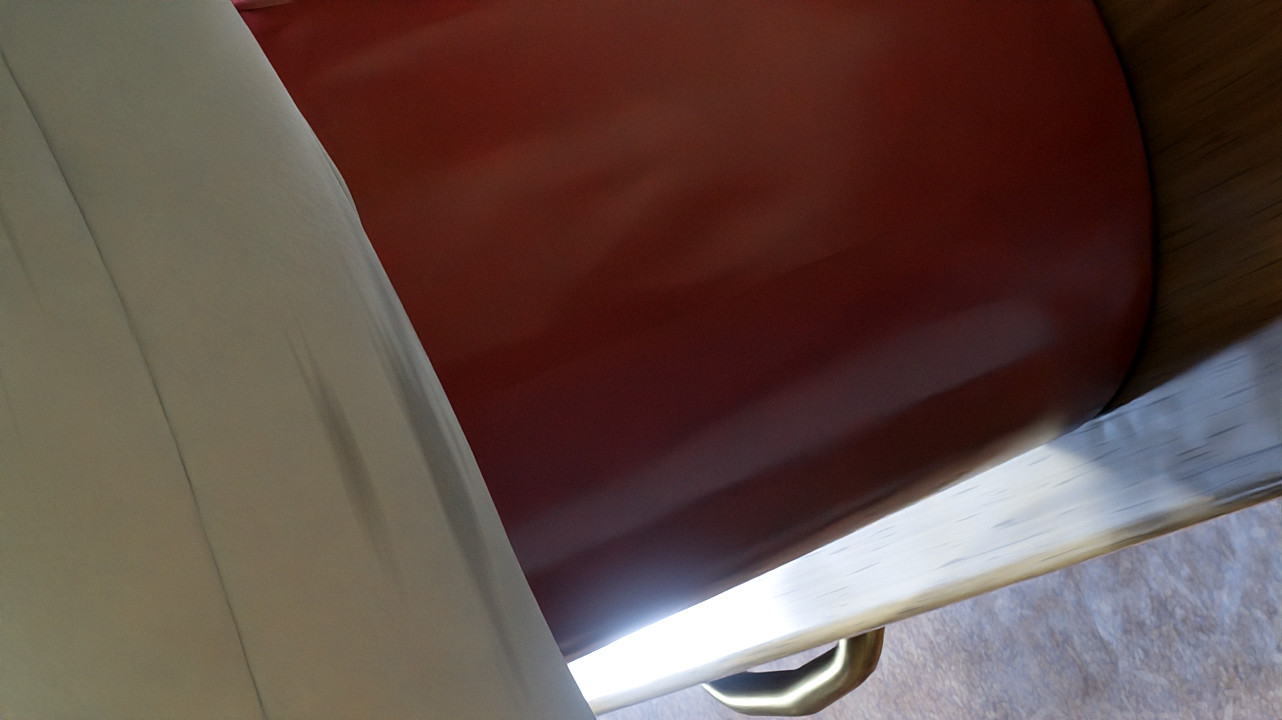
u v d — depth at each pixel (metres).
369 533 0.125
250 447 0.125
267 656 0.119
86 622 0.117
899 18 0.312
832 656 0.676
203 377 0.126
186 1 0.149
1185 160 0.319
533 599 0.132
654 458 0.300
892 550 0.407
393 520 0.126
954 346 0.317
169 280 0.129
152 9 0.147
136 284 0.129
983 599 2.250
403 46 0.298
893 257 0.309
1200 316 0.327
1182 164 0.320
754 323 0.301
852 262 0.306
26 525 0.119
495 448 0.289
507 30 0.301
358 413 0.129
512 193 0.291
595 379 0.293
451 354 0.286
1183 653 2.040
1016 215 0.316
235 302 0.130
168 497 0.122
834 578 0.424
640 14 0.305
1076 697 2.183
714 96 0.302
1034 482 0.369
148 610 0.118
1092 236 0.322
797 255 0.303
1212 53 0.309
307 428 0.127
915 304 0.311
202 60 0.144
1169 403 0.338
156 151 0.136
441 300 0.286
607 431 0.295
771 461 0.309
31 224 0.130
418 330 0.285
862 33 0.310
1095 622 2.124
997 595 2.230
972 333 0.317
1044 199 0.317
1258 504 0.335
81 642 0.117
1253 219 0.313
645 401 0.297
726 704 0.734
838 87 0.307
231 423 0.125
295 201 0.137
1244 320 0.320
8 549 0.118
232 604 0.120
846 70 0.308
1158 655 2.068
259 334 0.129
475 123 0.293
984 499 0.381
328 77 0.294
